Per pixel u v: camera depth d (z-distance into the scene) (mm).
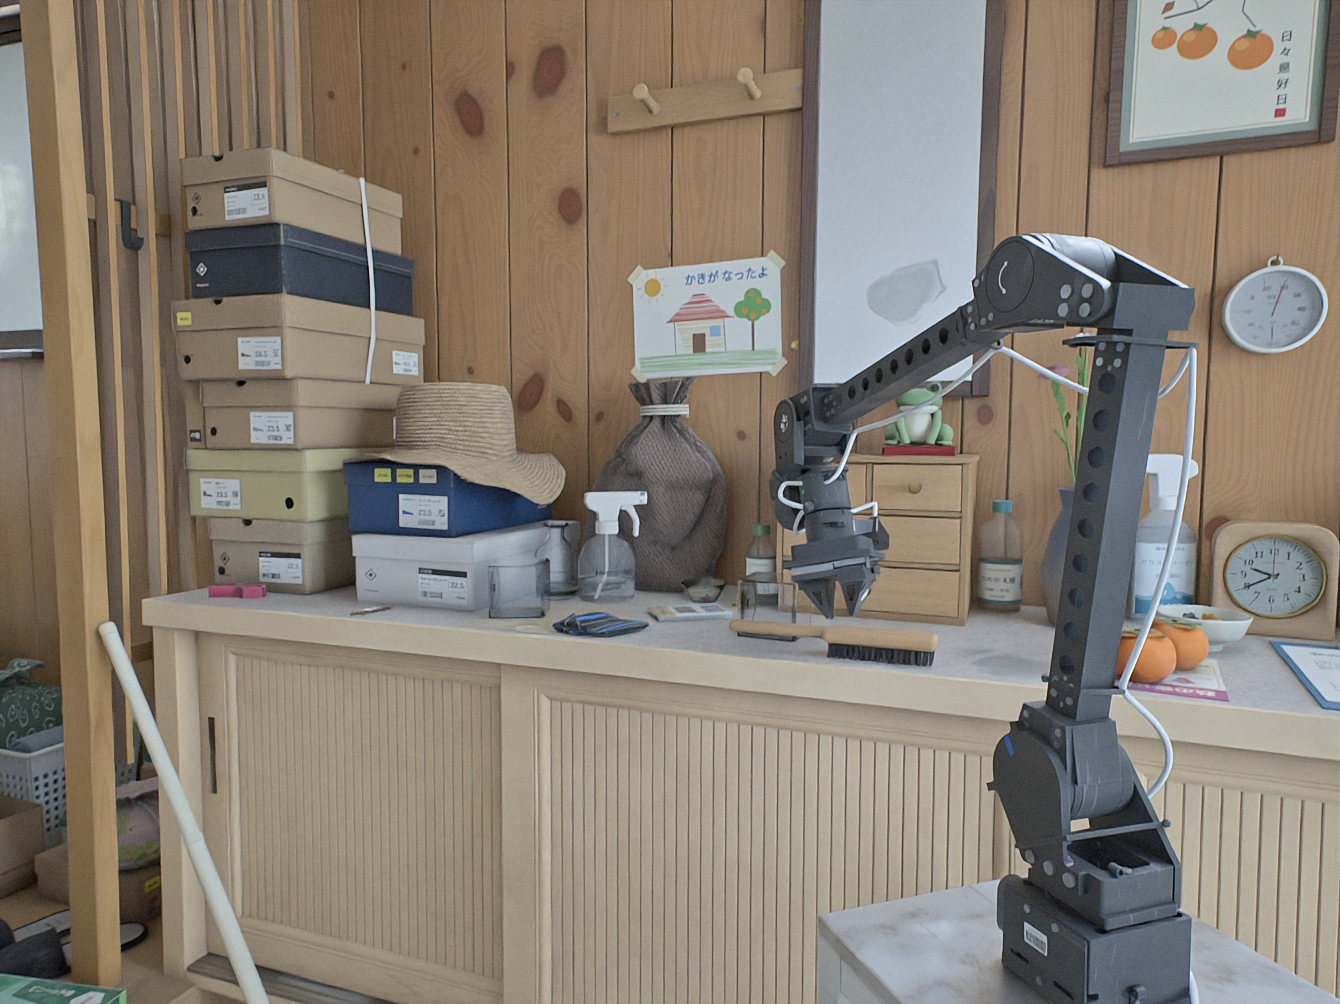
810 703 1069
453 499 1370
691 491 1474
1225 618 1154
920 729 1023
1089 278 630
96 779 1418
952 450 1286
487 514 1460
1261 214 1254
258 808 1457
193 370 1491
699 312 1561
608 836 1193
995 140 1351
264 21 1700
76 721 1416
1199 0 1254
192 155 1615
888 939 750
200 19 1584
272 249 1407
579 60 1611
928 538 1253
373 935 1390
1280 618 1188
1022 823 707
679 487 1480
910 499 1258
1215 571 1215
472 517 1420
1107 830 671
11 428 2237
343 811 1393
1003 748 725
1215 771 919
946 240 1395
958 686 980
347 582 1556
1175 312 638
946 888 1036
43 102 1340
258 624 1348
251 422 1471
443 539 1354
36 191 1360
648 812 1168
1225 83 1251
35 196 1362
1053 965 665
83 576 1389
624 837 1184
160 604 1419
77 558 1389
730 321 1541
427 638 1236
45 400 2186
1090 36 1314
